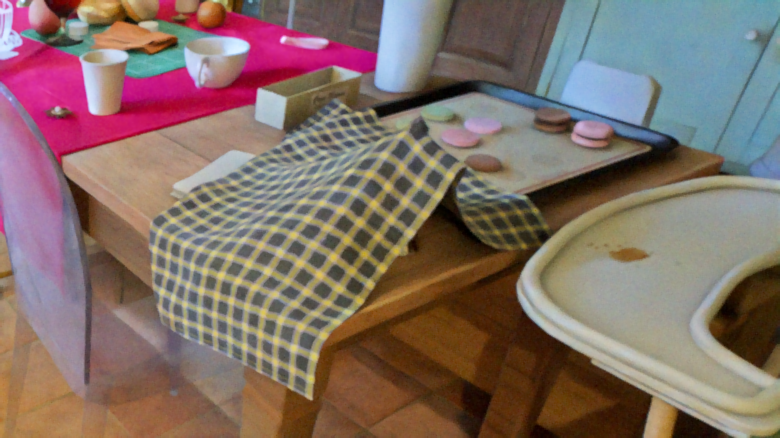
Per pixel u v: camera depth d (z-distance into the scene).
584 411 1.330
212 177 0.956
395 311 0.734
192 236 0.837
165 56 1.426
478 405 1.608
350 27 3.370
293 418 0.842
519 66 2.754
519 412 1.190
